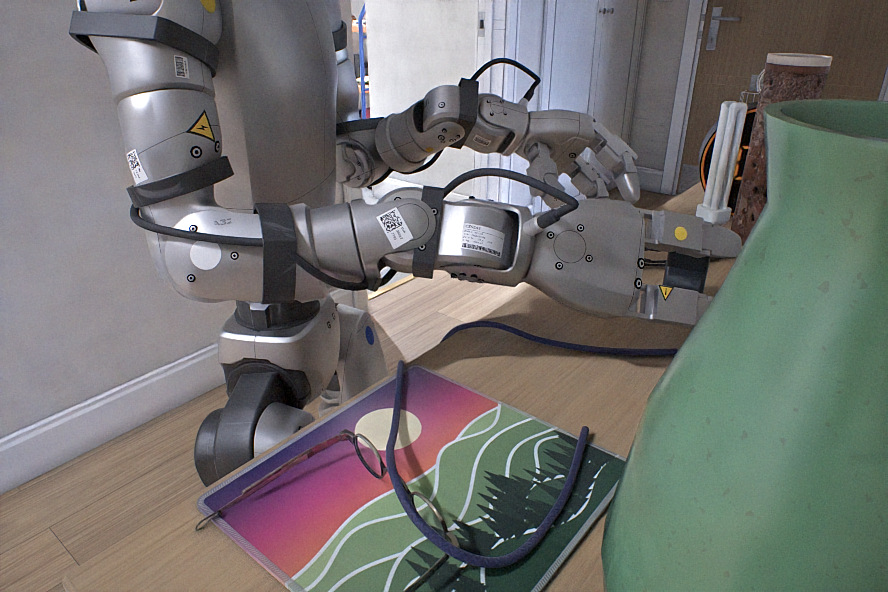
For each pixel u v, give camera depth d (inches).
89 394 62.49
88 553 51.53
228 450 23.25
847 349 5.38
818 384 5.56
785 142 5.56
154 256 16.31
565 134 26.40
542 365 19.22
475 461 15.04
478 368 19.06
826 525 5.56
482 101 26.05
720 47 130.87
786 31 122.10
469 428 16.20
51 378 59.00
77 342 60.04
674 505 6.74
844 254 5.34
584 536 13.04
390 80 130.92
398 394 17.19
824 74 24.08
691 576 6.59
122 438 65.36
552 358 19.60
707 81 134.93
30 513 55.52
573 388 18.08
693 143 141.52
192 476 60.19
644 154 149.77
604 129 26.87
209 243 15.78
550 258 16.85
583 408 17.19
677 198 35.59
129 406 65.76
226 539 12.95
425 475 14.59
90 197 57.20
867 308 5.25
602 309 17.06
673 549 6.80
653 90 143.04
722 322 6.59
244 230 15.95
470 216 16.50
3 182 51.25
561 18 111.18
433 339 84.85
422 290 99.17
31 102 51.21
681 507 6.65
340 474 14.61
